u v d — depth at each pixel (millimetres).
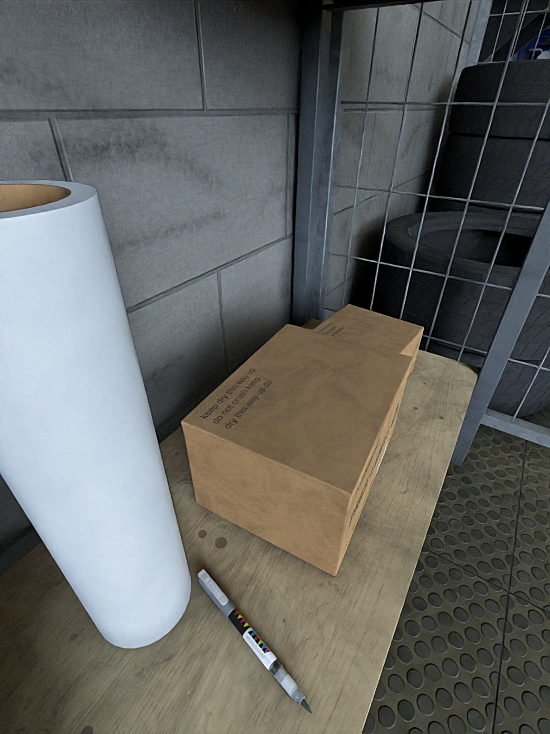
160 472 296
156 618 352
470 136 1283
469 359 912
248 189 651
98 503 244
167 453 570
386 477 538
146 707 331
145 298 534
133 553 288
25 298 164
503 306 813
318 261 921
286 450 380
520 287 629
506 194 1237
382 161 1146
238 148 598
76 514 242
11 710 328
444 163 1423
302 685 344
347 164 948
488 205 1288
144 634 355
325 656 363
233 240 660
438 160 1742
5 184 207
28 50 334
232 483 427
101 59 387
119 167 440
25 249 156
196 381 698
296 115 701
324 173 810
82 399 203
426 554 699
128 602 317
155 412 629
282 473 371
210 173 564
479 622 607
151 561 309
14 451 206
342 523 365
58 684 343
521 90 1106
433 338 876
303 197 759
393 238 990
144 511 279
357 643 372
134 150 449
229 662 358
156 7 418
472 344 885
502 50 2007
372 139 1031
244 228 676
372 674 351
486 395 752
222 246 640
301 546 425
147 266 520
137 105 435
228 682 345
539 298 787
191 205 553
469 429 809
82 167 405
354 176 1007
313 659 360
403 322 712
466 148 1292
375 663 358
